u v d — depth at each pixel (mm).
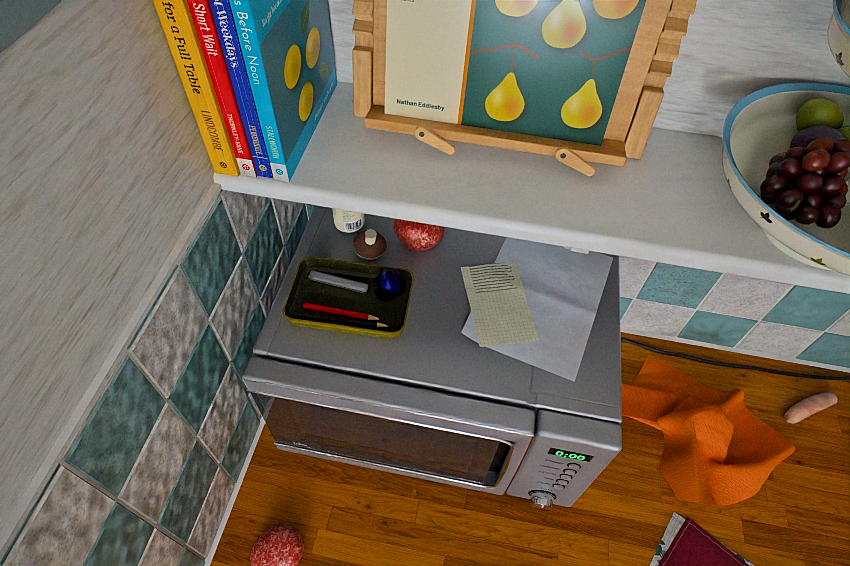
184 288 578
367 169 618
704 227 583
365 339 685
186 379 616
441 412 633
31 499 412
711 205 603
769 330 933
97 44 408
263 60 489
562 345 689
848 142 489
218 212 622
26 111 358
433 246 761
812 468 869
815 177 484
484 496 827
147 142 486
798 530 813
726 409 896
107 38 417
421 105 620
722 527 812
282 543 741
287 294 721
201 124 554
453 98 608
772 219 486
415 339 688
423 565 769
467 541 789
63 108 387
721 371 965
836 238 514
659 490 841
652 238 571
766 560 788
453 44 570
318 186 600
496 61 574
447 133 617
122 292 488
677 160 645
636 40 555
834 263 468
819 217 493
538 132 616
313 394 647
